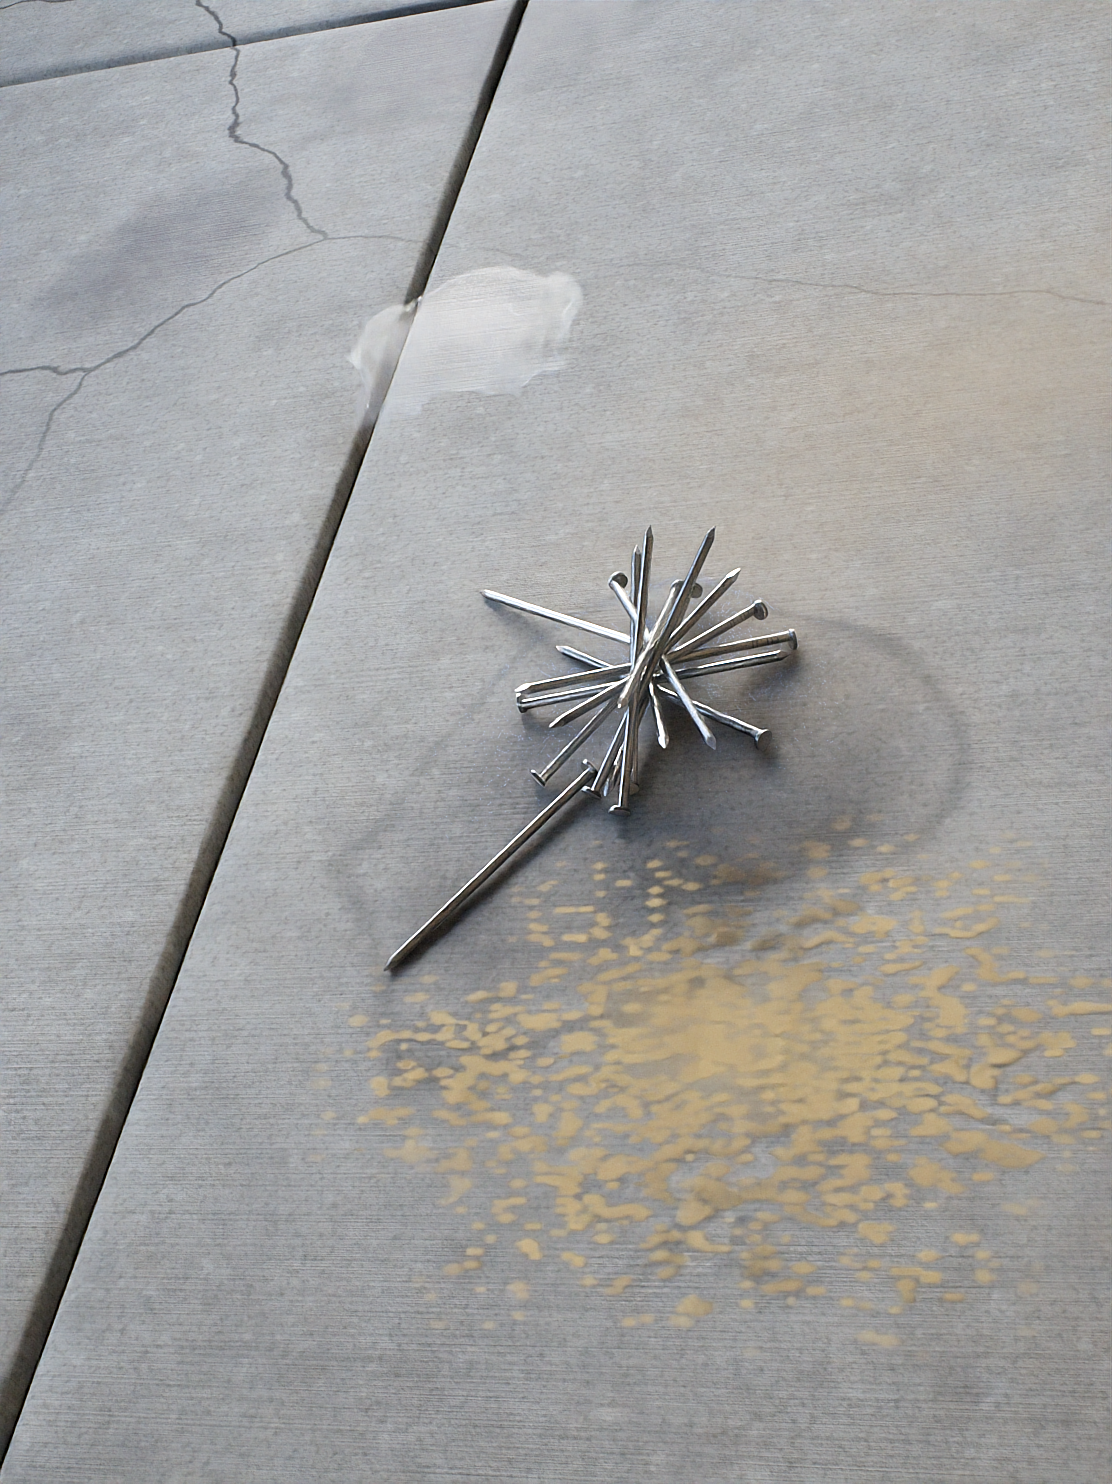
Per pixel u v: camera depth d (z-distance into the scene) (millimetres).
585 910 1059
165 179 1762
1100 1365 822
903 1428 825
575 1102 977
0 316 1667
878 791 1065
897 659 1129
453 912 1083
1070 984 952
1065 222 1375
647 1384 867
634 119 1624
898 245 1407
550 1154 961
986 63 1544
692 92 1630
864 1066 949
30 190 1815
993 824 1030
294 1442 891
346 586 1301
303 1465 882
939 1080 934
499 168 1625
